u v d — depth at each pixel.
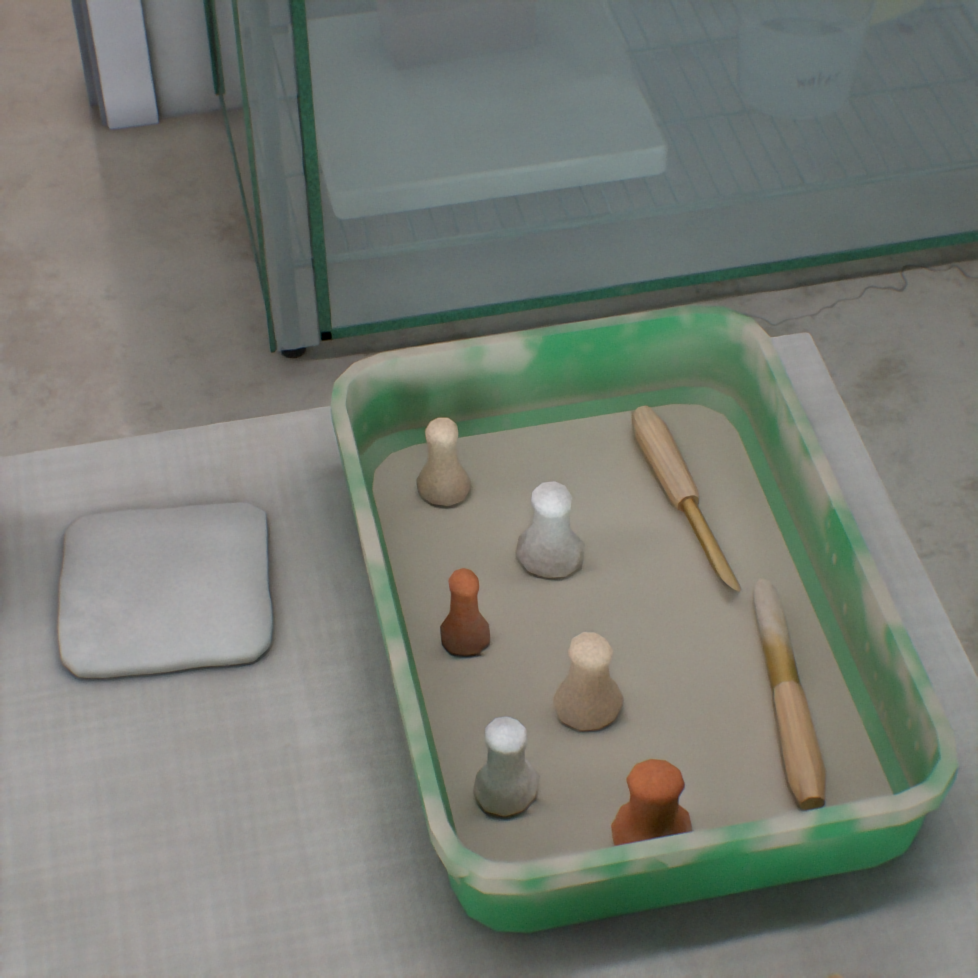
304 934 0.950
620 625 1.069
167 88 2.795
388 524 1.119
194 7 2.719
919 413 2.420
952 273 2.591
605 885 0.929
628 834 0.962
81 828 0.991
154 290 2.581
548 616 1.074
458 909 0.958
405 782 1.007
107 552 1.100
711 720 1.027
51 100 2.854
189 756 1.019
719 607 1.077
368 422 1.142
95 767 1.015
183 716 1.036
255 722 1.033
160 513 1.119
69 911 0.960
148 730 1.030
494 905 0.928
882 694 1.011
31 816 0.996
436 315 2.464
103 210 2.690
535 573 1.090
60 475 1.152
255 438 1.171
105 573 1.089
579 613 1.075
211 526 1.112
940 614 1.078
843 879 0.968
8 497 1.141
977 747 1.020
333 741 1.025
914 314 2.539
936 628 1.072
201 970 0.938
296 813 0.996
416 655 1.056
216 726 1.032
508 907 0.929
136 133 2.802
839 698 1.036
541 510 1.063
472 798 0.996
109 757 1.019
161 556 1.097
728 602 1.079
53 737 1.028
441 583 1.090
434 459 1.110
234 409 2.434
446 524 1.119
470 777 1.004
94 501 1.138
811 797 0.978
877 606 1.004
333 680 1.051
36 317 2.548
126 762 1.017
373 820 0.992
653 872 0.929
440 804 0.925
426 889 0.966
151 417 2.426
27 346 2.512
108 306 2.561
